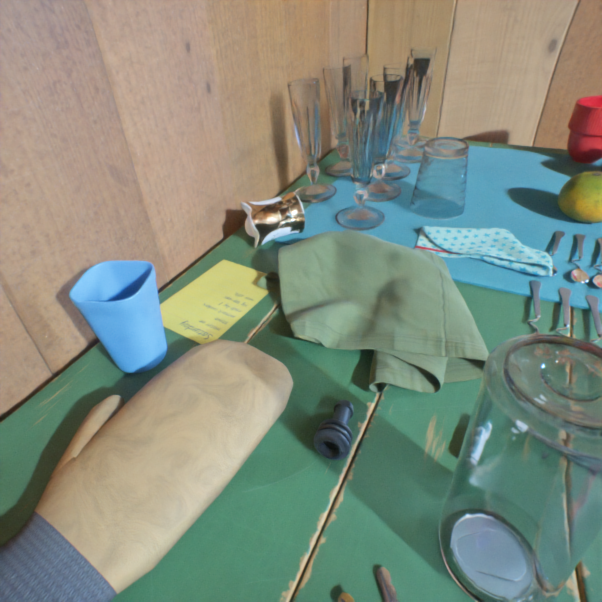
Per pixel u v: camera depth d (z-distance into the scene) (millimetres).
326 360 427
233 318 486
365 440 354
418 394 388
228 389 349
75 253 441
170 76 499
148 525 272
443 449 344
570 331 449
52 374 452
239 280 546
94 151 434
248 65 625
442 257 559
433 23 919
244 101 636
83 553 263
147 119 484
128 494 284
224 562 286
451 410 373
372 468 334
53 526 273
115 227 479
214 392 346
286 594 270
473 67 930
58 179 406
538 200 673
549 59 866
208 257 596
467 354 398
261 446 354
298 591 271
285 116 751
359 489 321
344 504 313
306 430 364
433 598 265
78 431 337
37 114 376
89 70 409
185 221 580
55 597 253
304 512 310
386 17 953
